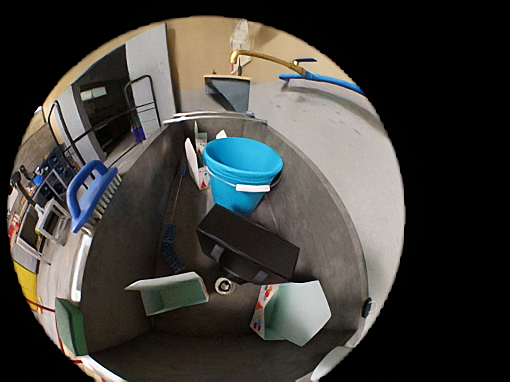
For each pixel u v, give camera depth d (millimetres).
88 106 1294
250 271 249
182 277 220
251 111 643
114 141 2727
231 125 749
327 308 89
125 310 175
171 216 508
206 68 701
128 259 238
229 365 92
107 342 76
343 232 134
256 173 260
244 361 98
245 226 241
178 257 394
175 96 1052
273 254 202
